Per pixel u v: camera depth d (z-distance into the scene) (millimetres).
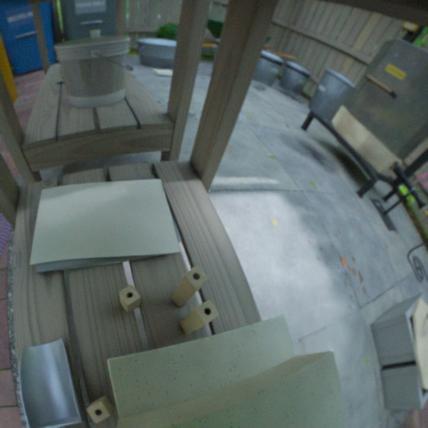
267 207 725
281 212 723
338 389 147
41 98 598
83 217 403
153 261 398
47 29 953
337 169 942
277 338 229
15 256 392
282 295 600
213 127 356
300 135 1042
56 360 327
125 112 534
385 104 398
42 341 340
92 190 430
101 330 352
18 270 382
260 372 215
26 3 608
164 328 357
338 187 858
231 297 381
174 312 367
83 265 386
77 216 403
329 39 822
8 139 431
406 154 518
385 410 445
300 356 205
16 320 349
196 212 445
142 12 1232
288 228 696
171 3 1104
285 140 964
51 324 351
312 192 800
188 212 443
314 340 552
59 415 298
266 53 1126
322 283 624
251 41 157
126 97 583
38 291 369
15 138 437
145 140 564
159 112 541
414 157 773
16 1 555
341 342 551
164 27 1330
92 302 367
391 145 534
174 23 1414
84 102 527
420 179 746
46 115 533
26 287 371
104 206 415
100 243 384
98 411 281
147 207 417
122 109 542
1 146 823
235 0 112
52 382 316
